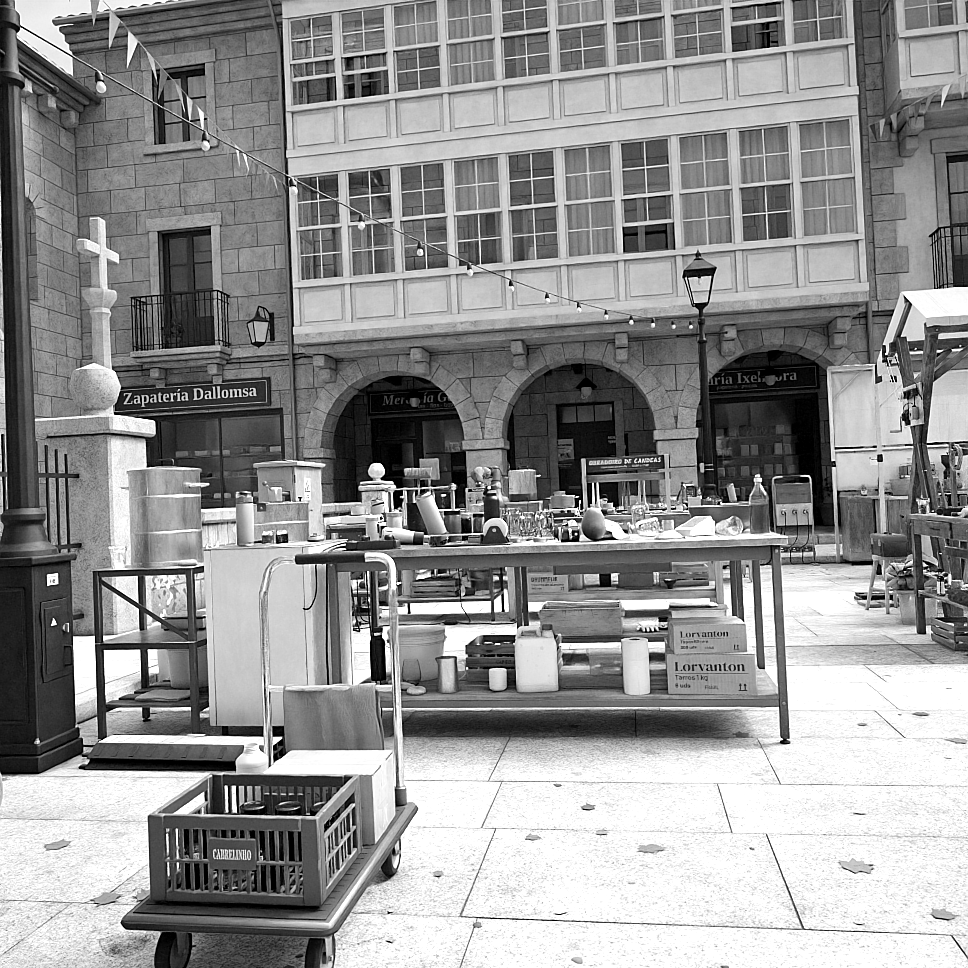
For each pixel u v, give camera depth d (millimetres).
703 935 2080
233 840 1916
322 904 1914
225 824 1919
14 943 2184
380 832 2282
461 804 3038
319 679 3954
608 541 3745
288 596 3921
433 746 3761
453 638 6627
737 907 2209
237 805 2219
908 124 12255
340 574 4302
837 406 11351
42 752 3640
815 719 3932
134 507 4145
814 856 2492
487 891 2359
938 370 6828
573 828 2778
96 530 6922
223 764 3564
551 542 3857
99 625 4071
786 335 14010
